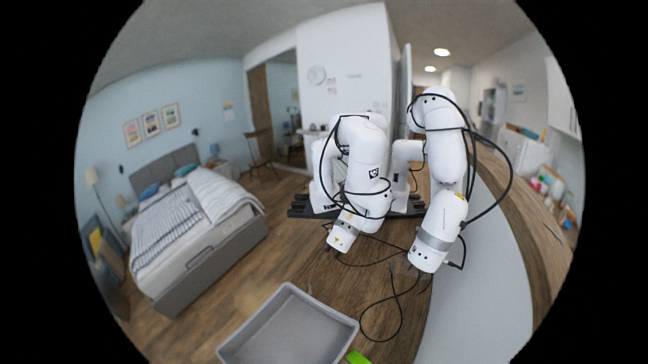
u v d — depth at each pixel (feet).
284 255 4.222
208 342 1.322
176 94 4.574
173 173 5.504
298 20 4.476
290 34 5.303
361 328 0.786
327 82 5.773
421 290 0.989
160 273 1.539
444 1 1.573
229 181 4.668
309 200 2.227
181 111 5.230
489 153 0.936
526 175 1.758
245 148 10.056
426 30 4.218
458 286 0.590
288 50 5.861
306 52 5.534
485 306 0.256
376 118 1.149
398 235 1.649
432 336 0.494
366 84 5.152
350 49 4.667
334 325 0.833
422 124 0.972
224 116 7.895
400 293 1.019
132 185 3.084
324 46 5.040
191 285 2.200
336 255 1.234
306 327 0.816
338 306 0.994
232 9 2.328
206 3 1.322
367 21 3.684
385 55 4.202
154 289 1.211
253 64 7.269
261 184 7.774
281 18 4.039
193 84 5.284
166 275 1.683
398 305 0.914
